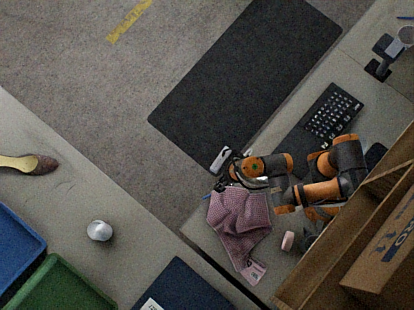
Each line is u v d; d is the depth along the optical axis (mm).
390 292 634
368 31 1861
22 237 1646
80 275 1565
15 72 2807
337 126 1755
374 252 773
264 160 1375
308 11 2873
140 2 2897
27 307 1600
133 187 2667
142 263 1631
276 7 2879
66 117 2751
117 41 2846
